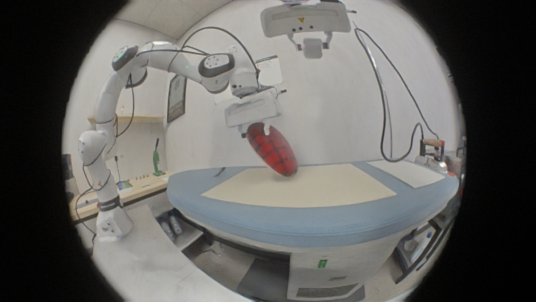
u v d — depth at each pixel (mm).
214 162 788
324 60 453
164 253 155
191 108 824
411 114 279
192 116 827
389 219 82
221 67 250
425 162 149
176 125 935
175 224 736
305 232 128
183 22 622
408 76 218
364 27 258
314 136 543
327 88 481
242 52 265
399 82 278
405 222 63
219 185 336
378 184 181
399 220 70
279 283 430
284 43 507
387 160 275
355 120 454
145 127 833
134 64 143
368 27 240
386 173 218
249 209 198
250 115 328
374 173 247
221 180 389
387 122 376
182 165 961
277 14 120
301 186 275
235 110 354
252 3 485
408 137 315
